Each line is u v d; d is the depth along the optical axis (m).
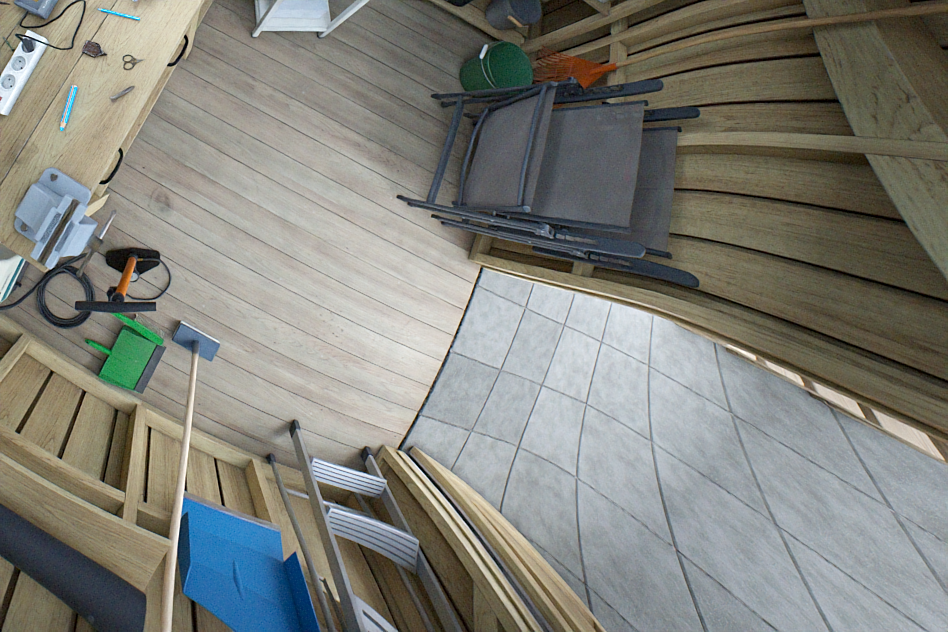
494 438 1.294
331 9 1.961
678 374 1.343
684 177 0.838
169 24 0.970
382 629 0.646
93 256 1.596
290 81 1.842
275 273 1.579
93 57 0.936
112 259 1.583
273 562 0.728
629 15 1.302
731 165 0.753
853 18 0.669
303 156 1.734
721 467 1.252
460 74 1.844
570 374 1.361
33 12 0.948
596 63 1.322
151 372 1.448
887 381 0.543
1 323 1.460
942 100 0.614
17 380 1.234
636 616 1.123
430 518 0.948
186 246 1.613
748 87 0.785
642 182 0.905
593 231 0.991
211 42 1.900
